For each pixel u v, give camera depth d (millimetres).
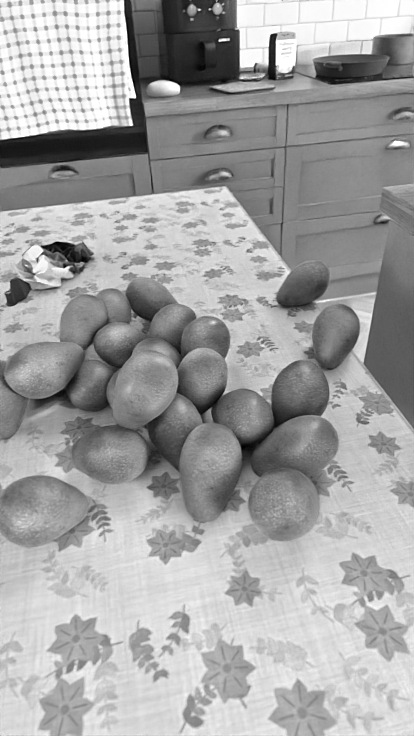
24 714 374
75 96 1473
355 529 487
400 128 1823
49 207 1306
